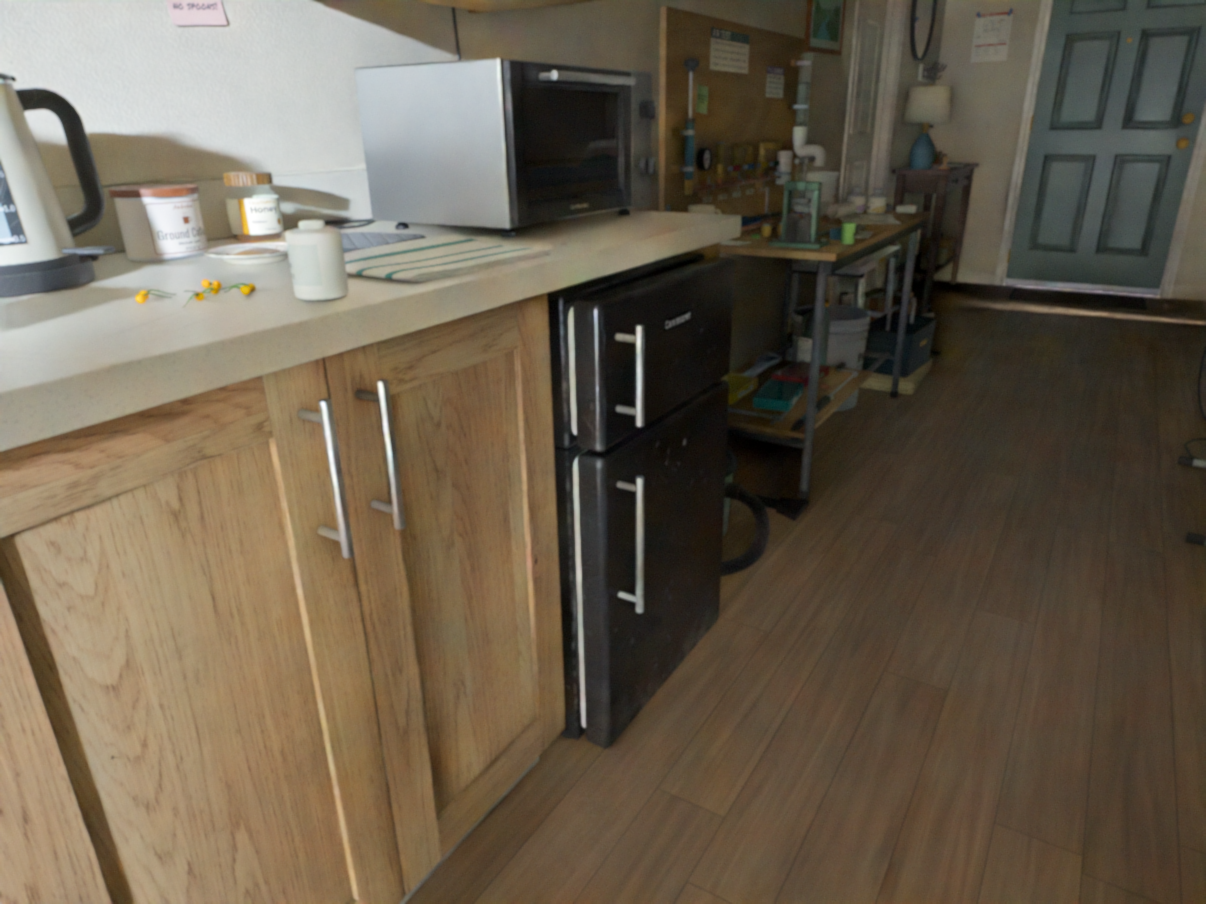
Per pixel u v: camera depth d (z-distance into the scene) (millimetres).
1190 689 1614
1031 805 1346
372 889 1022
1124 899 1181
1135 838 1281
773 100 2935
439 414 976
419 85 1222
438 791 1117
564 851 1272
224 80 1258
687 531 1536
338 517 807
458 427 1010
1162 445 2822
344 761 935
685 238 1345
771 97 2914
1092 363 3784
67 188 1094
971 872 1227
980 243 5625
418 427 949
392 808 1028
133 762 717
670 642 1566
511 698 1234
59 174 1088
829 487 2532
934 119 4623
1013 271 5577
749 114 2779
